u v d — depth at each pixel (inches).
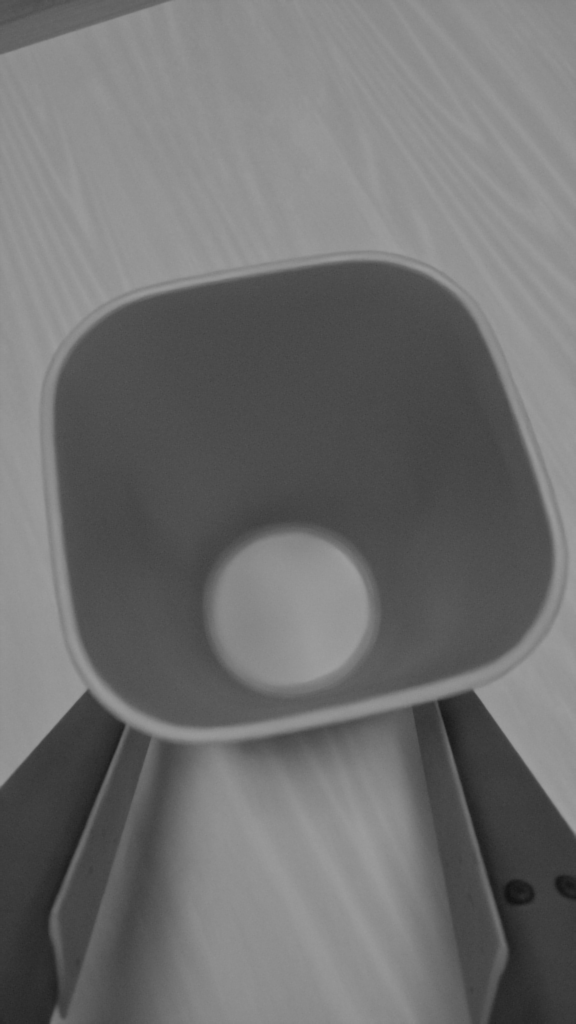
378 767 6.73
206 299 4.03
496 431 3.87
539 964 3.17
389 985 6.13
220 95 9.66
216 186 9.12
